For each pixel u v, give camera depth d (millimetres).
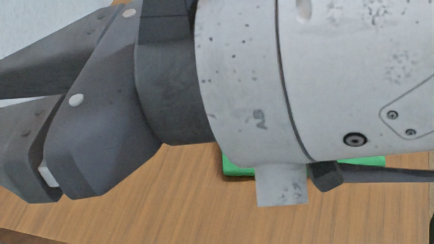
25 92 295
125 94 225
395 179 254
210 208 462
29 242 441
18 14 507
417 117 190
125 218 454
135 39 250
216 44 204
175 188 476
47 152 217
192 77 219
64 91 289
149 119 231
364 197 470
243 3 204
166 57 223
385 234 445
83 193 225
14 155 222
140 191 473
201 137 235
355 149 209
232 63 201
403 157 501
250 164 227
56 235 441
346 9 189
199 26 208
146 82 225
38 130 228
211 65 204
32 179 224
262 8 200
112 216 455
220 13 206
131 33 255
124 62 238
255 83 200
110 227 448
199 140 238
